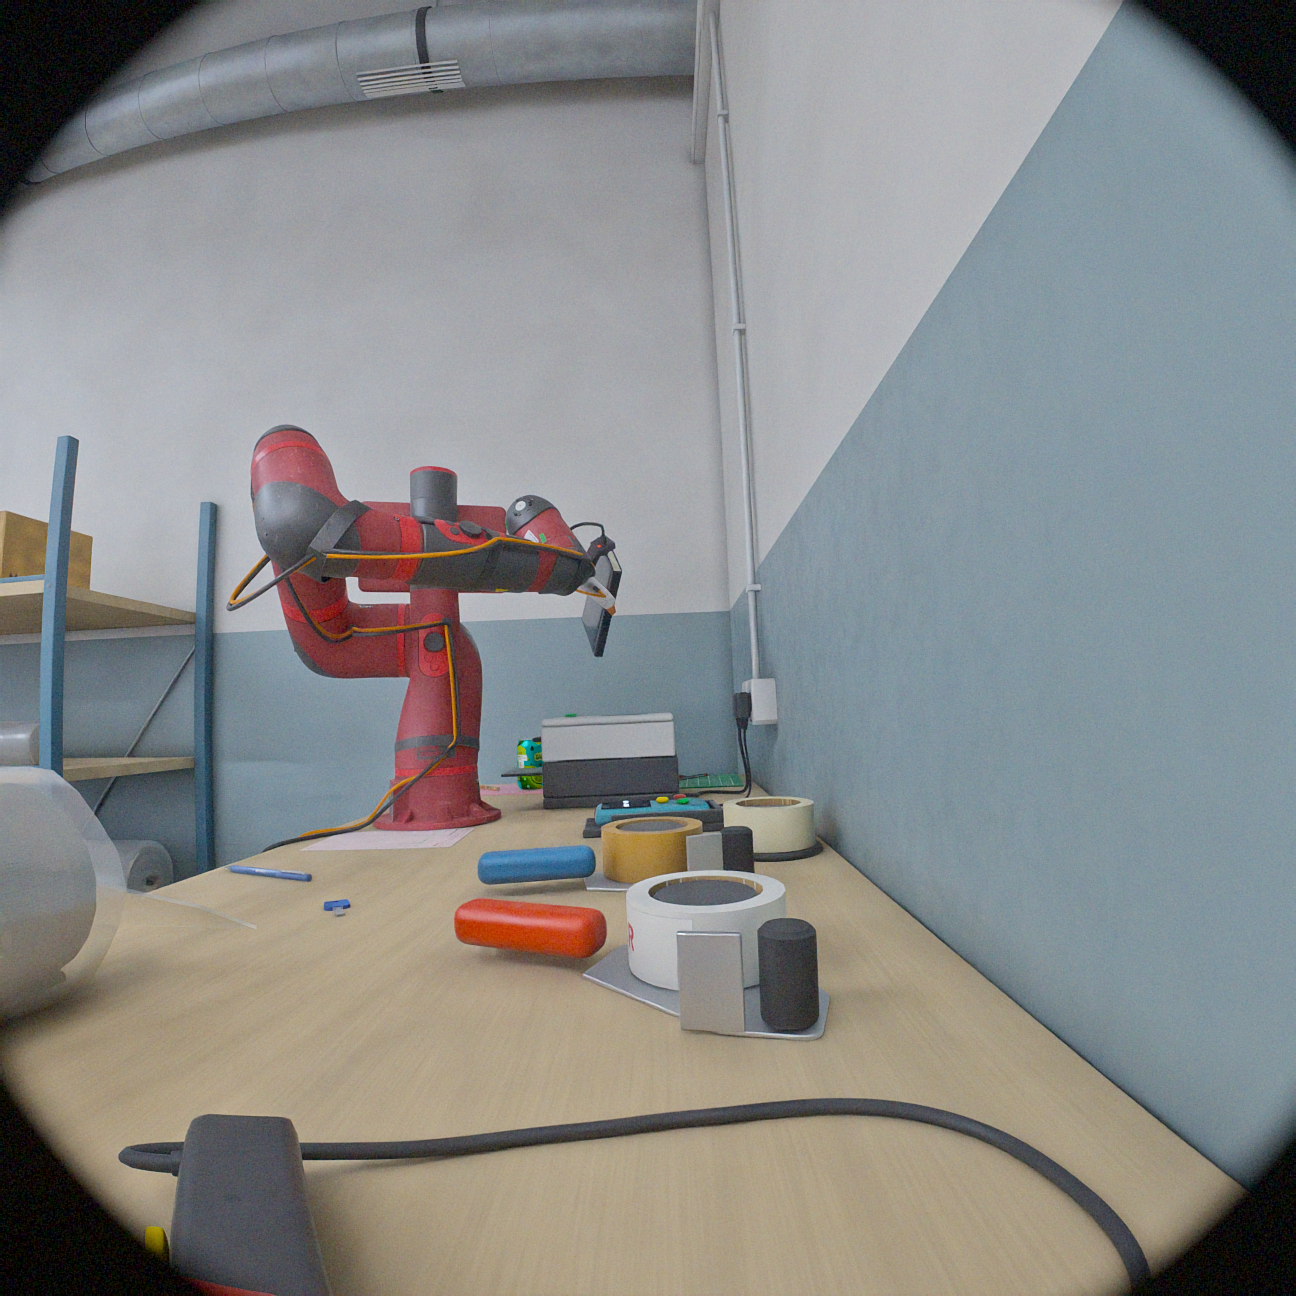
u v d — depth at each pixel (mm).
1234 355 208
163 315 2084
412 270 2094
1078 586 315
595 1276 191
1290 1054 184
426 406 2052
